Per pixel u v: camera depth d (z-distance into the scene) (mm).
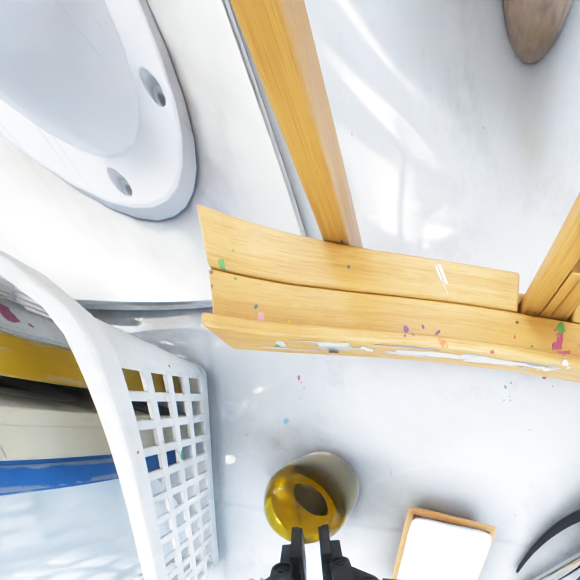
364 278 174
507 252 236
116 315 235
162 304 225
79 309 150
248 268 167
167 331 240
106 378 158
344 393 273
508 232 231
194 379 251
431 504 328
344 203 162
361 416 284
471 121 208
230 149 198
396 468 309
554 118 212
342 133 205
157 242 212
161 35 187
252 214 208
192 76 190
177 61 189
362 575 170
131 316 235
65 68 169
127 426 170
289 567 160
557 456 318
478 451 309
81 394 218
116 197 198
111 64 177
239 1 109
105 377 157
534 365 192
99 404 162
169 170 194
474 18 197
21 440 168
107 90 178
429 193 218
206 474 275
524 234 232
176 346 244
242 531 321
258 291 169
